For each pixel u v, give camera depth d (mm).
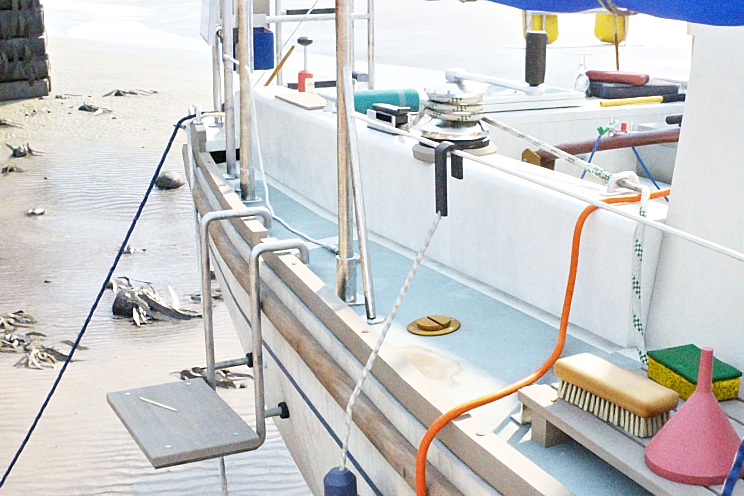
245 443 2042
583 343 1599
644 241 1538
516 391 1379
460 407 1298
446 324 1692
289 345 1959
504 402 1426
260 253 1993
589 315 1640
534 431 1311
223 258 2365
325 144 2434
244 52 2502
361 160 2274
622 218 1557
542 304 1749
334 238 2235
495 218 1843
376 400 1515
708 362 1096
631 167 3713
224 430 2079
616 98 3838
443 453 1304
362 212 1753
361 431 1599
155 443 2019
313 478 2058
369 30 3651
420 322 1703
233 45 2909
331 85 3712
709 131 1471
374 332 1595
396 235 2175
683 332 1507
